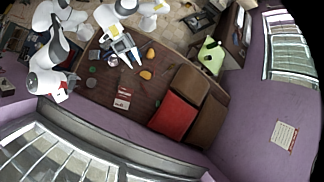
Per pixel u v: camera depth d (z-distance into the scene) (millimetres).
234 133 1000
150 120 1073
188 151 1094
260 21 597
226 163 928
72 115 540
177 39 1416
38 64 223
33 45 522
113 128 738
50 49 213
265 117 653
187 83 983
